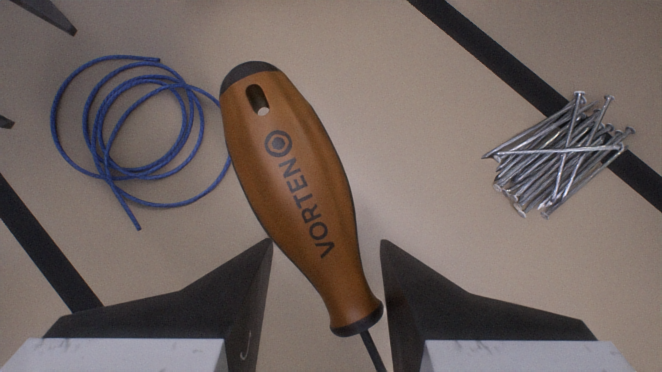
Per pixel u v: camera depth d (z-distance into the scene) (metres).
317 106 0.349
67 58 0.374
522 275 0.312
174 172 0.343
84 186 0.349
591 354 0.071
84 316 0.079
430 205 0.327
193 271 0.329
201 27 0.371
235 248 0.330
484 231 0.320
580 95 0.314
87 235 0.341
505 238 0.318
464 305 0.087
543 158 0.315
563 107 0.326
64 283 0.334
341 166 0.120
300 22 0.365
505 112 0.337
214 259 0.330
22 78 0.373
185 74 0.363
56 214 0.346
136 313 0.081
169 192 0.343
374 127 0.342
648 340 0.298
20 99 0.369
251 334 0.098
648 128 0.327
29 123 0.364
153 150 0.351
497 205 0.323
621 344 0.298
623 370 0.068
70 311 0.330
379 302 0.122
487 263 0.315
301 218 0.110
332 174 0.116
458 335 0.077
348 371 0.307
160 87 0.354
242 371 0.088
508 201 0.323
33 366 0.066
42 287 0.335
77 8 0.383
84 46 0.375
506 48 0.347
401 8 0.361
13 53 0.378
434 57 0.350
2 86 0.373
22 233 0.345
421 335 0.077
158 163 0.346
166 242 0.335
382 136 0.340
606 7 0.348
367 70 0.352
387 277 0.118
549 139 0.320
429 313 0.084
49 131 0.361
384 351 0.308
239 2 0.373
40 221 0.346
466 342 0.073
